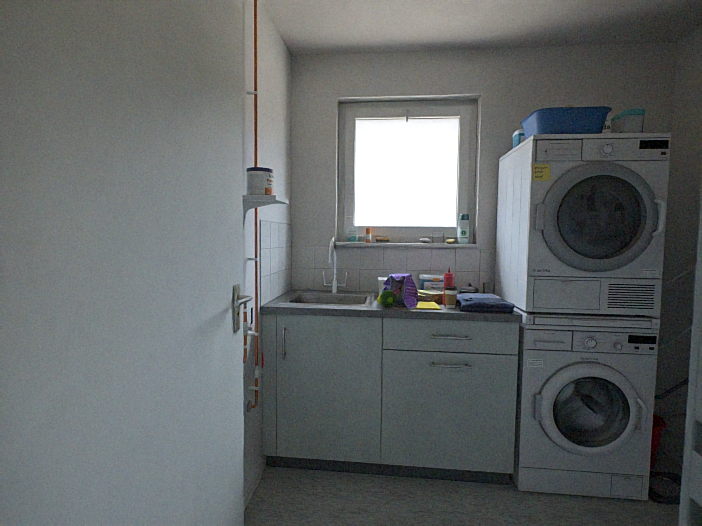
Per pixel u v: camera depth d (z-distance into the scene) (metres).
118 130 0.741
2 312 0.532
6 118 0.532
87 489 0.685
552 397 1.800
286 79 2.363
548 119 1.817
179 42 0.935
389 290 1.948
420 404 1.910
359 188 2.571
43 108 0.586
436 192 2.520
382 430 1.939
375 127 2.536
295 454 1.995
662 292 2.311
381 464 2.020
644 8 1.916
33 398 0.580
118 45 0.737
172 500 0.946
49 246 0.601
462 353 1.874
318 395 1.963
